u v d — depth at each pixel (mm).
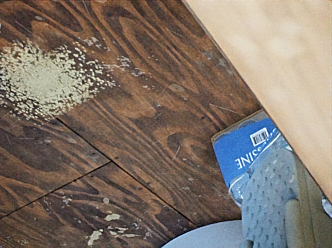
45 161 1447
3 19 1091
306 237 166
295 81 78
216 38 69
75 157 1461
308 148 91
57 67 1216
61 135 1386
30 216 1617
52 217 1644
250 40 70
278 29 70
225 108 1446
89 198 1612
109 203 1653
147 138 1467
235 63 73
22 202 1558
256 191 199
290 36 71
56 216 1645
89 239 1782
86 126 1381
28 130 1346
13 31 1119
